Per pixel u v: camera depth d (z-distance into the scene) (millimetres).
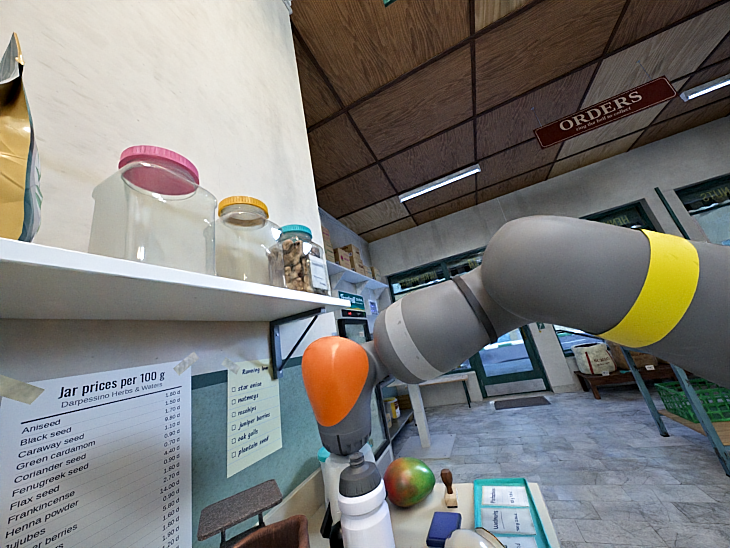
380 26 1833
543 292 244
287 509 555
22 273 218
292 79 1320
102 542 324
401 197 3985
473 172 3638
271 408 616
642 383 2274
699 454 1855
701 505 1436
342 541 391
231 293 387
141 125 527
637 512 1476
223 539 348
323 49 1901
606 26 2147
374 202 4072
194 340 500
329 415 441
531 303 258
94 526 322
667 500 1516
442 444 2857
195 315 471
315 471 674
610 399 3179
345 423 441
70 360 345
